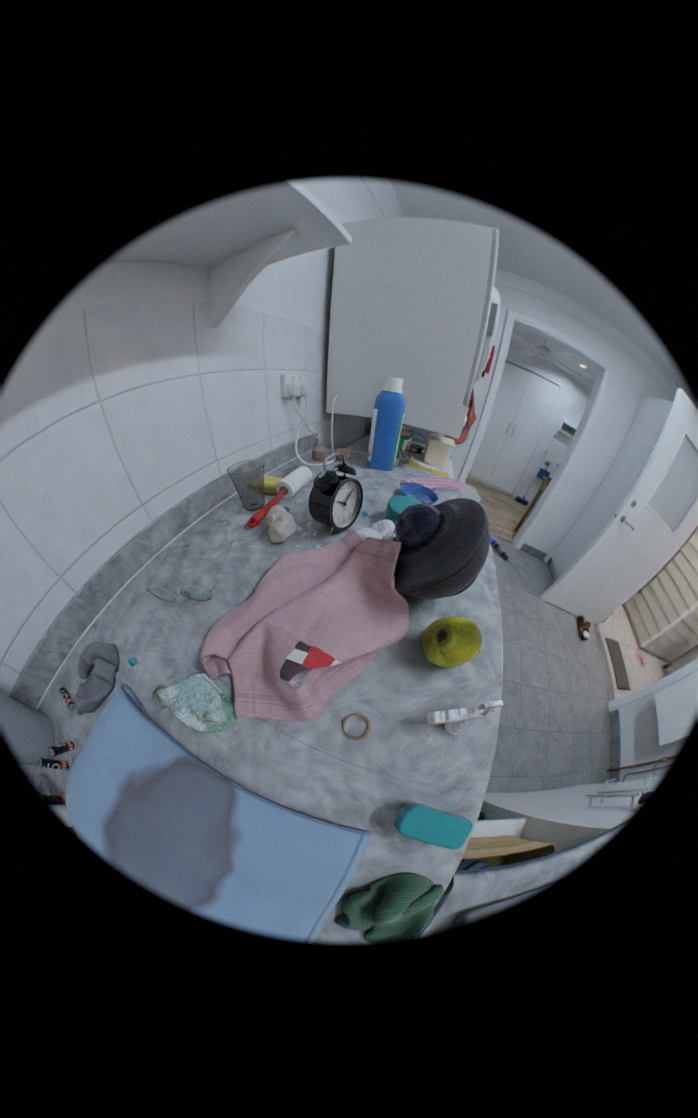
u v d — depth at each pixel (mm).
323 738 163
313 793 121
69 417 82
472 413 1186
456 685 203
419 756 149
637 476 518
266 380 394
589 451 882
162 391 199
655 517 404
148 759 93
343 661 198
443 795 114
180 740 131
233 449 418
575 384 1157
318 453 615
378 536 338
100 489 175
